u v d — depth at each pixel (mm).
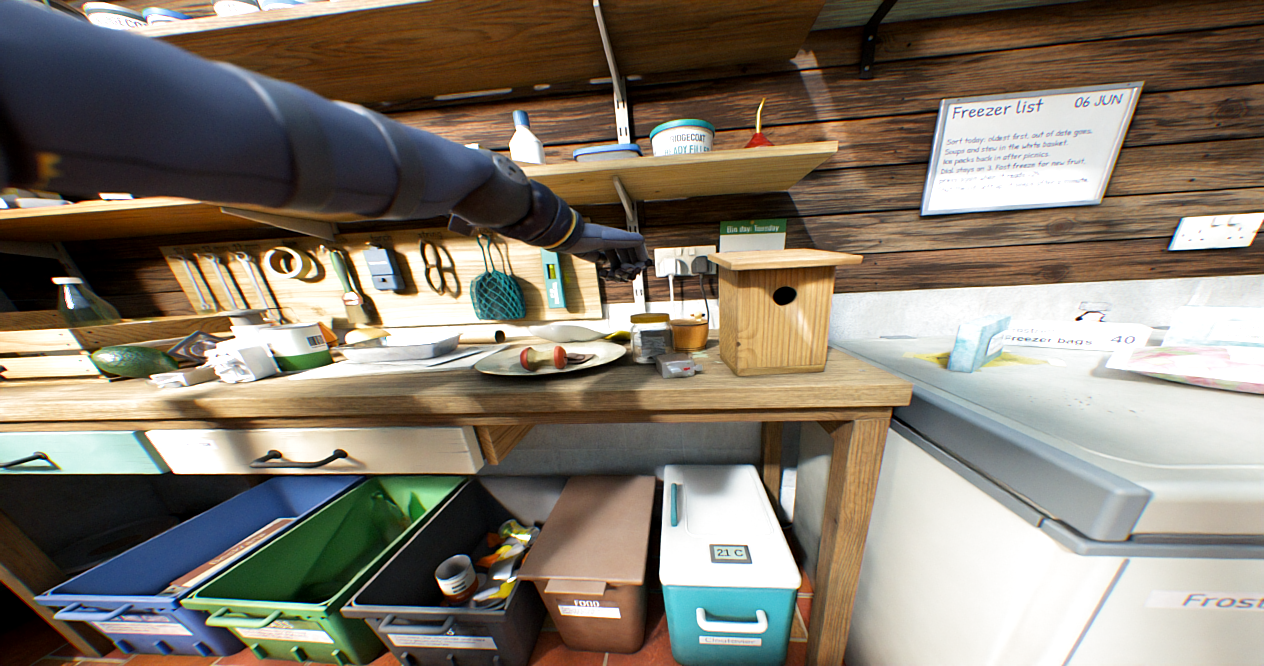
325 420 491
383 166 178
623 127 722
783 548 657
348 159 164
